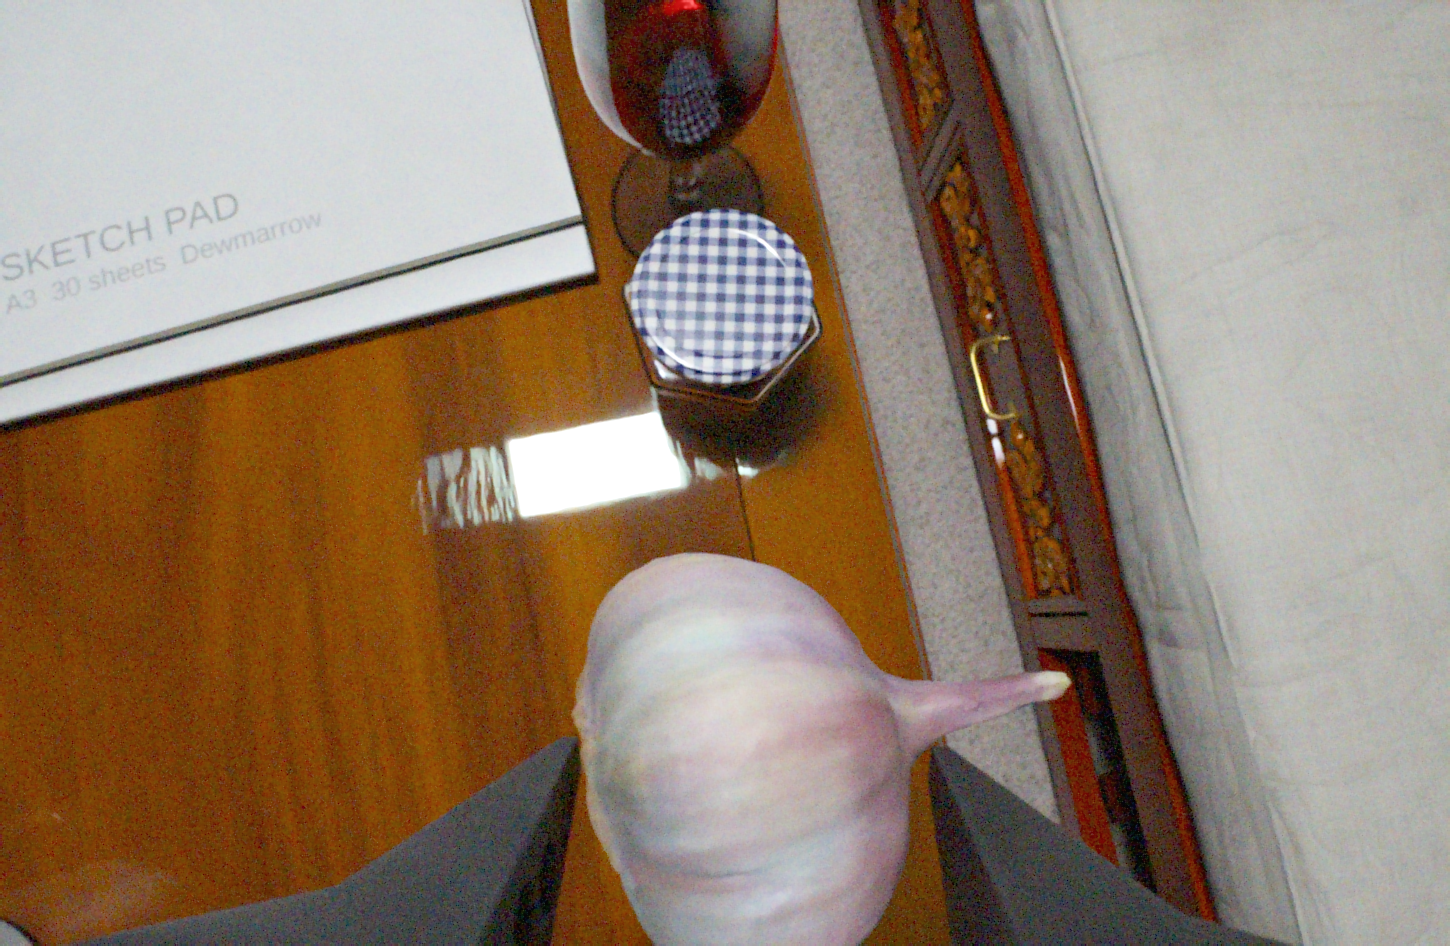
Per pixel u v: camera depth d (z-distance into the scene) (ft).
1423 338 1.914
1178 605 1.944
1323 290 1.927
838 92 3.501
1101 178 2.008
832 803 0.354
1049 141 2.124
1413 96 1.985
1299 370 1.903
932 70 2.835
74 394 1.437
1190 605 1.910
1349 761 1.769
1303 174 1.964
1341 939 1.744
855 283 3.387
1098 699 2.848
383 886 0.311
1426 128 1.975
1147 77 1.997
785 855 0.349
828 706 0.363
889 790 0.381
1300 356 1.907
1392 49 1.997
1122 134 1.996
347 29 1.495
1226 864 1.935
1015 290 2.514
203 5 1.503
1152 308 1.961
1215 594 1.873
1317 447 1.875
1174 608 1.957
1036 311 2.403
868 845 0.368
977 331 2.974
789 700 0.357
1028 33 2.137
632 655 0.383
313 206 1.449
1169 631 2.004
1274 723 1.797
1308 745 1.781
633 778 0.356
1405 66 1.992
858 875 0.362
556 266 1.467
